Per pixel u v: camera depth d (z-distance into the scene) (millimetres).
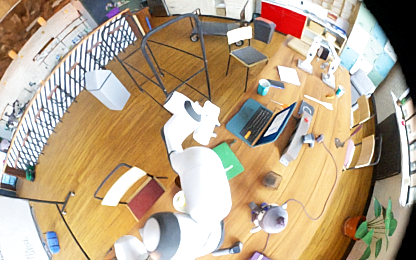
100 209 1782
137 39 3184
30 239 815
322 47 608
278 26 1683
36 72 2966
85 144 2289
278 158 687
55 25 2308
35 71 2907
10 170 2153
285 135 707
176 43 2505
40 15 1089
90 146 2222
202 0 2190
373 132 704
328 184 521
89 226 1755
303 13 944
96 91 1749
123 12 2105
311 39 1461
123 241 422
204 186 258
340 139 542
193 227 251
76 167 2198
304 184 589
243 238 621
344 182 896
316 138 624
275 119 679
